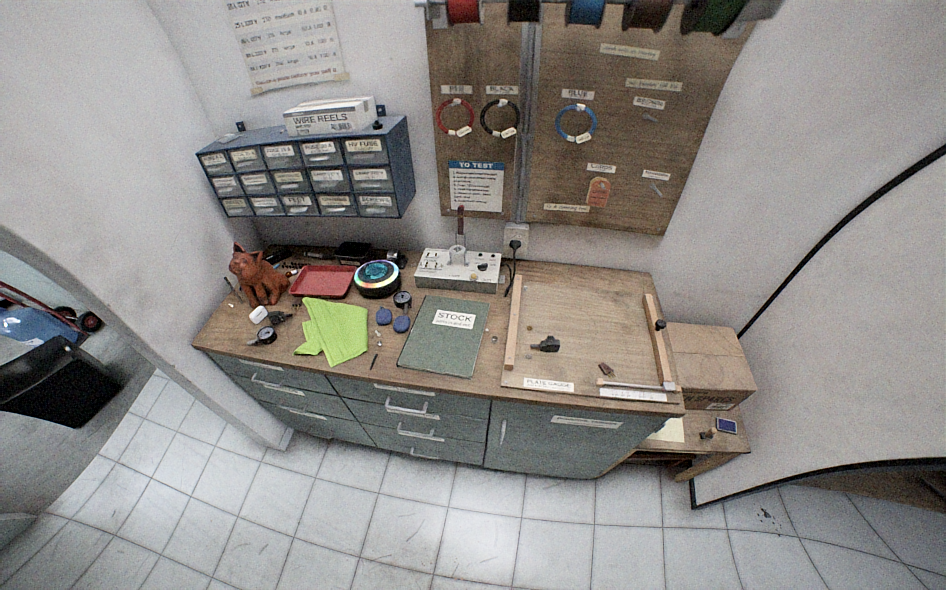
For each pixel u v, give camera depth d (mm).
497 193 966
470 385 851
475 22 554
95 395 1723
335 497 1461
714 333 1144
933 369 589
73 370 1577
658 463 1468
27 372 1511
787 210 792
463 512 1401
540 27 612
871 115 597
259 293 1051
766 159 707
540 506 1395
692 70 590
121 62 637
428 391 878
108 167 653
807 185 725
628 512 1330
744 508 1255
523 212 1028
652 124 712
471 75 715
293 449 1629
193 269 999
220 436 1674
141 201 761
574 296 1022
